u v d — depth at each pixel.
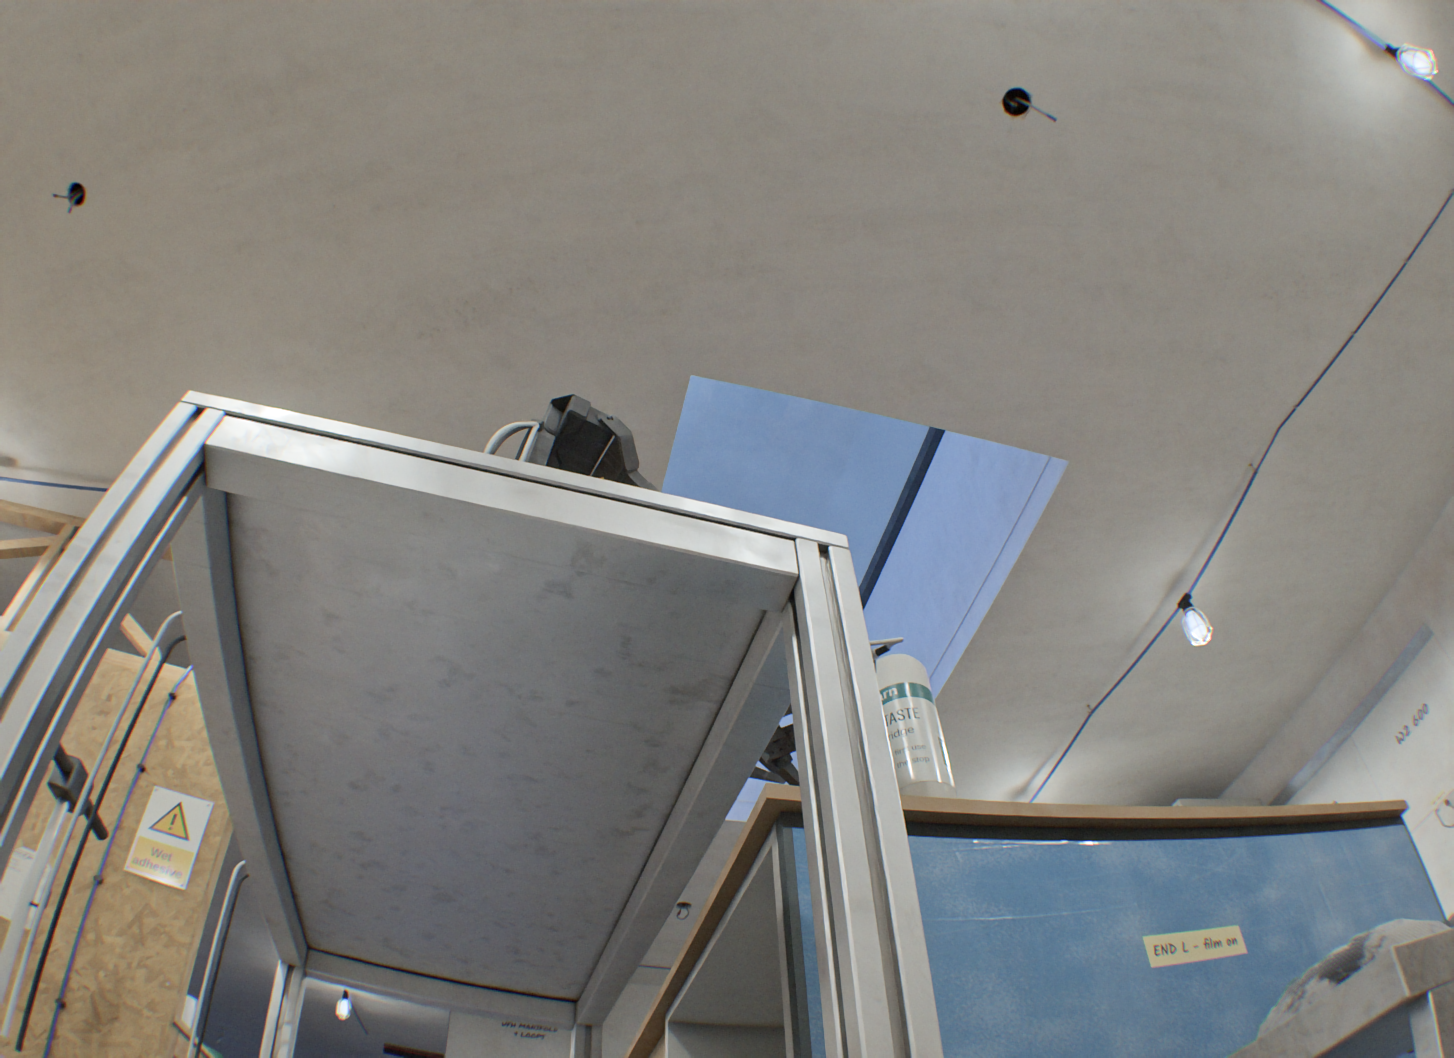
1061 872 0.838
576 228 1.898
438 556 0.590
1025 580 2.641
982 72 1.669
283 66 1.559
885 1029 0.330
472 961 1.034
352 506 0.514
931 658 3.076
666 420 2.241
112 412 2.096
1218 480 2.411
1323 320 2.043
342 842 0.838
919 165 1.820
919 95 1.711
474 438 2.248
